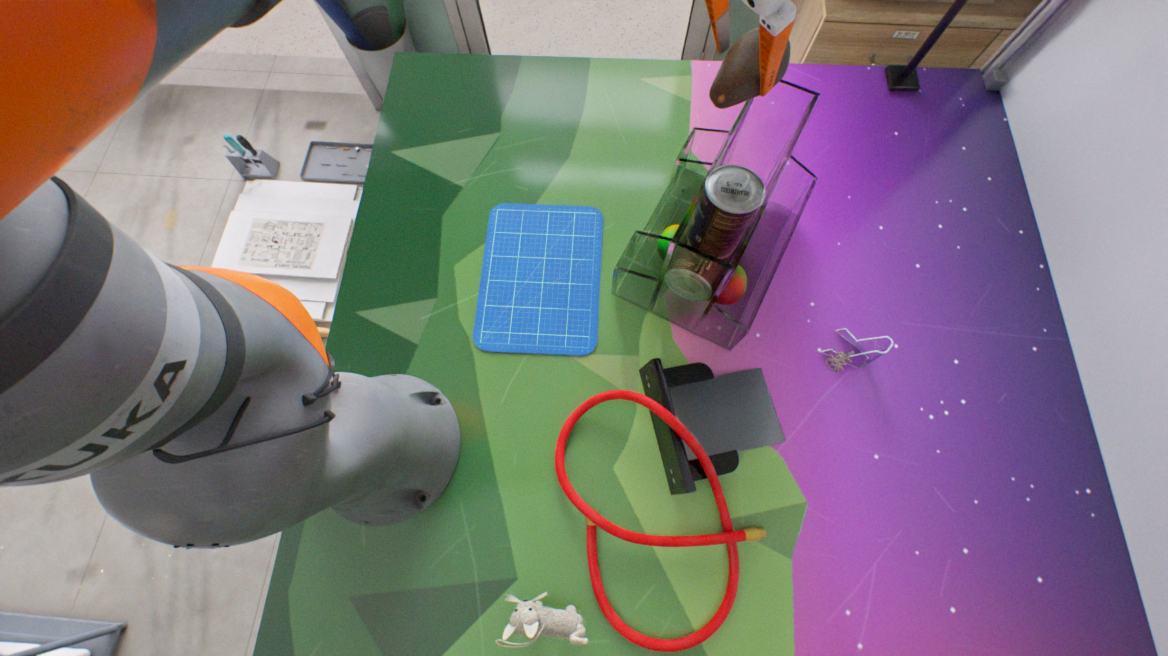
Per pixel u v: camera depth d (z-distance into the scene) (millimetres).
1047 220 866
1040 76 894
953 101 980
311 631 694
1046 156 874
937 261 866
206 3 111
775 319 835
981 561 710
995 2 1195
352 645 687
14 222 180
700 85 1003
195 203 1981
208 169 2034
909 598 696
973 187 914
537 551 723
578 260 874
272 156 2051
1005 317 830
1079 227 807
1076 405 781
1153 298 694
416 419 674
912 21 1188
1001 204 902
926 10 1190
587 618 694
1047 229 866
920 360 808
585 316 839
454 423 770
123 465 345
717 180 600
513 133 970
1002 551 714
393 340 833
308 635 692
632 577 710
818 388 796
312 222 1885
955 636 680
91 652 1440
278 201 1937
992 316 831
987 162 932
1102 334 762
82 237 199
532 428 782
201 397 279
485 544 727
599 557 719
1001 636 679
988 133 954
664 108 985
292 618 699
